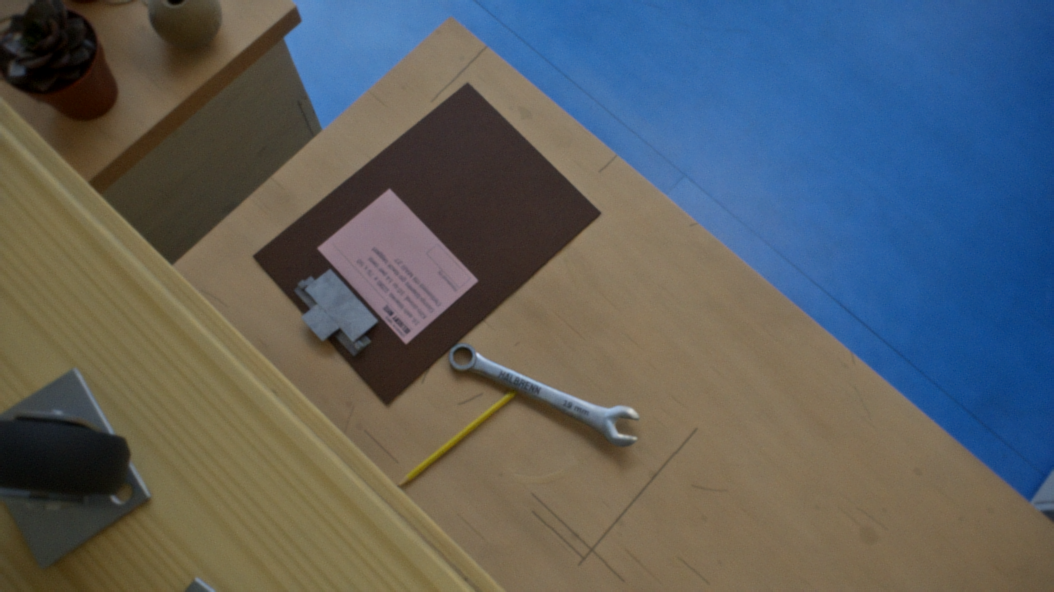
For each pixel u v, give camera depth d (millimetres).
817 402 917
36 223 343
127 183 1005
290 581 310
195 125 1030
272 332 914
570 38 2034
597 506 877
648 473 889
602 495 881
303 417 574
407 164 971
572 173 979
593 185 976
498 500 875
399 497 562
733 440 902
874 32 2074
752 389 918
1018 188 1973
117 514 311
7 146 352
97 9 991
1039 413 1827
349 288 928
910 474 899
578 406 890
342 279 930
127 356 330
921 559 876
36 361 328
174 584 308
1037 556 881
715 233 1911
